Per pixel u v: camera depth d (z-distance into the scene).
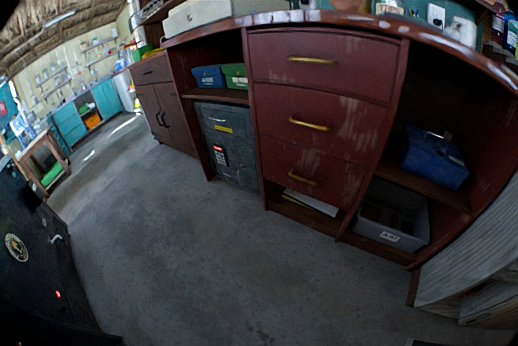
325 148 0.525
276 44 0.390
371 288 0.611
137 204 1.086
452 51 0.150
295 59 0.363
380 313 0.515
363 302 0.574
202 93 0.718
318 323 0.546
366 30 0.296
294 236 0.865
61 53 1.359
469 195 0.337
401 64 0.257
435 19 0.271
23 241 0.252
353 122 0.420
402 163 0.454
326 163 0.558
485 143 0.272
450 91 0.444
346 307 0.575
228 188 1.140
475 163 0.328
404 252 0.613
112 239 0.870
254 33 0.428
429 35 0.166
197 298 0.655
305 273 0.721
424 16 0.321
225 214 0.996
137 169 1.390
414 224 0.696
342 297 0.612
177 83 0.732
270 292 0.672
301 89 0.445
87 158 1.743
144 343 0.452
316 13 0.271
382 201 0.833
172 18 0.466
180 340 0.498
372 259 0.712
